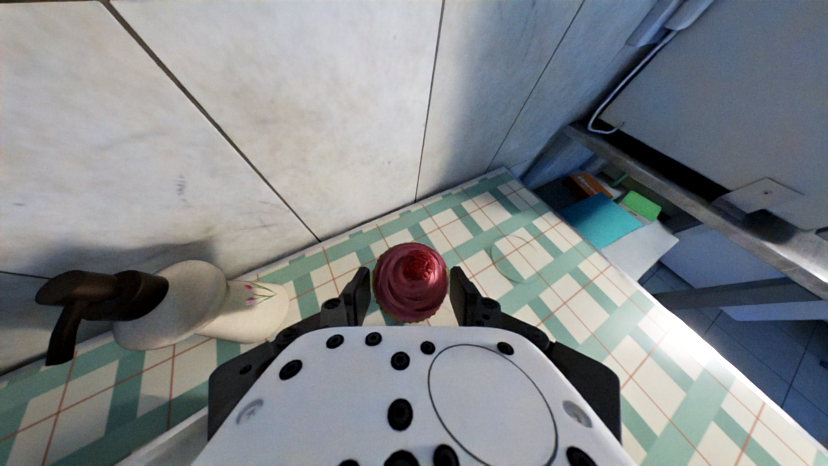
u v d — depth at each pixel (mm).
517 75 242
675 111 320
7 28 79
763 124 263
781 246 271
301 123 162
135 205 150
